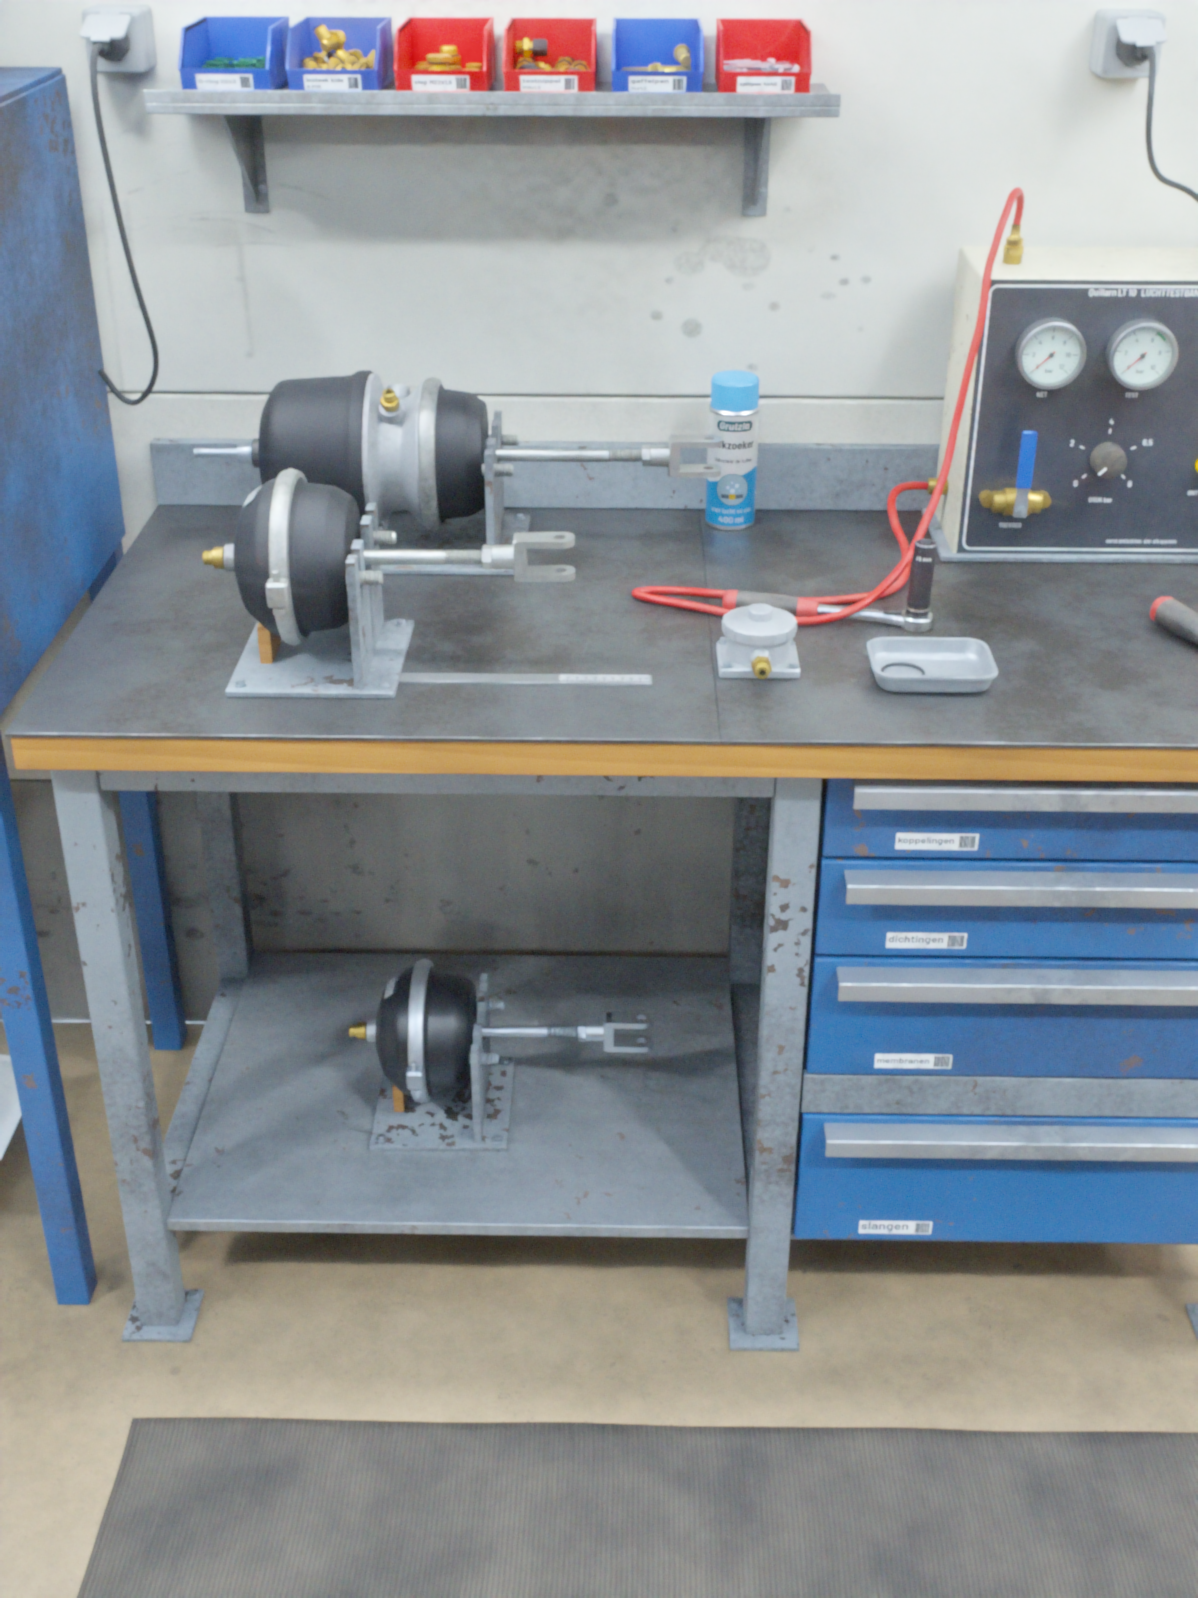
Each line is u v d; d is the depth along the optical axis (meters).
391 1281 2.450
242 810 2.767
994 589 2.246
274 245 2.355
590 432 2.468
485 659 2.060
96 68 2.101
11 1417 2.243
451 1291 2.434
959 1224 2.257
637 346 2.410
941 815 1.975
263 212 2.330
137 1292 2.337
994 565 2.317
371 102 2.079
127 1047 2.147
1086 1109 2.169
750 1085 2.568
